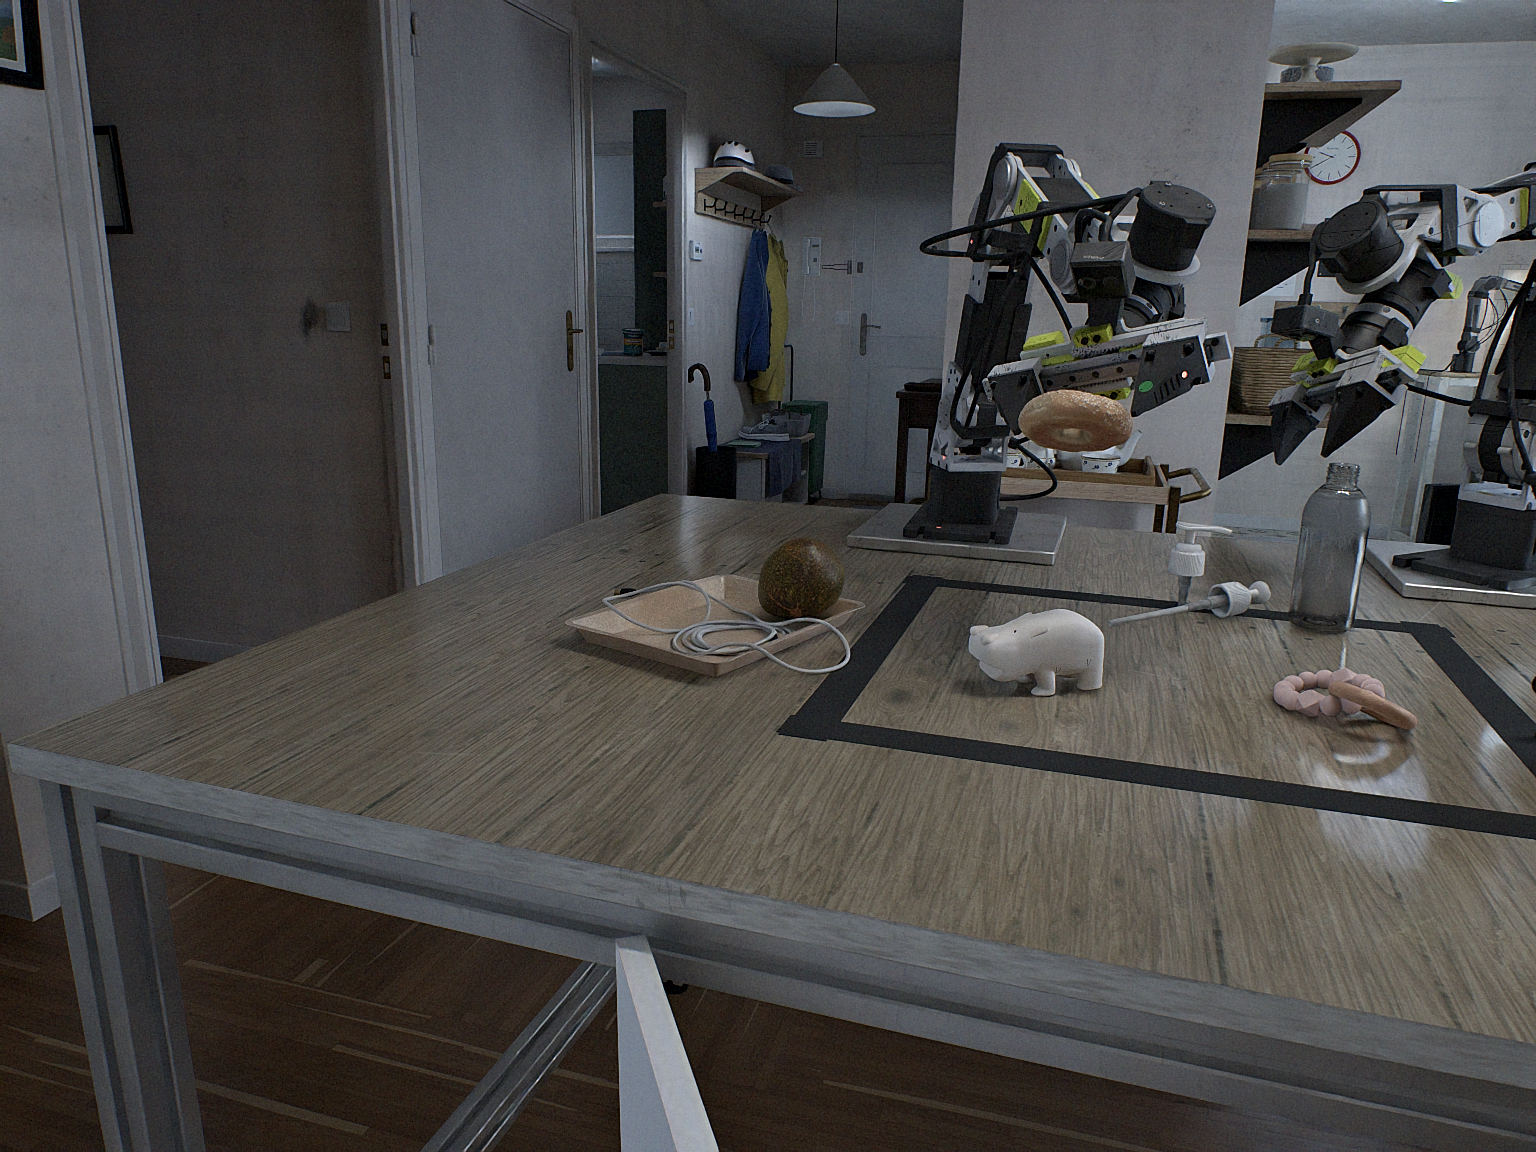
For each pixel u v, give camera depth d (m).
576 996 1.441
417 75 2.857
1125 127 2.561
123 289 3.159
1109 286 0.828
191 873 2.146
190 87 2.931
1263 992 0.456
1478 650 0.940
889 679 0.838
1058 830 0.597
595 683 0.816
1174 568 1.031
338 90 2.805
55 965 1.836
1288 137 2.618
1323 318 0.988
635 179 5.843
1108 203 0.914
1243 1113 1.550
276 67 2.841
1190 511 2.728
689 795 0.632
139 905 0.739
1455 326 5.418
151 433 3.256
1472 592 1.093
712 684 0.819
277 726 0.721
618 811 0.610
